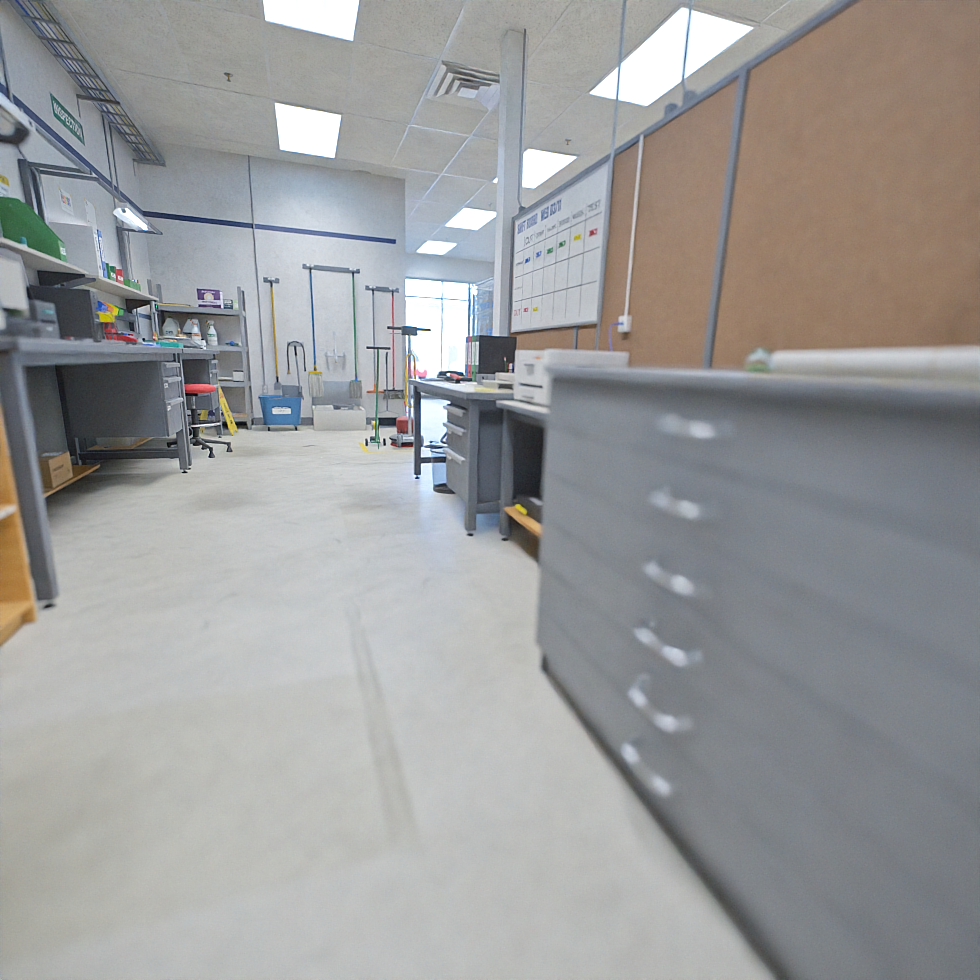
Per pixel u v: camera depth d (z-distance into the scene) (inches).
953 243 51.31
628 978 31.79
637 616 41.80
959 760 21.41
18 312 73.49
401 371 284.72
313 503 129.73
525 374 96.20
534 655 65.64
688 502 35.56
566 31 144.13
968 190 50.08
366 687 58.22
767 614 29.84
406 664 62.83
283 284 257.57
